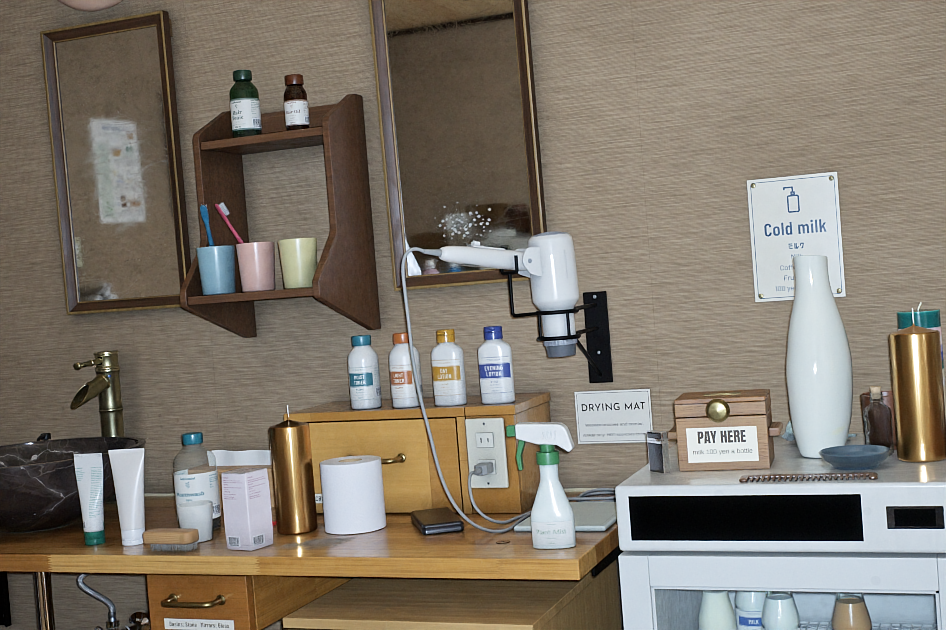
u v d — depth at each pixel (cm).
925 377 175.4
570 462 232.1
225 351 257.3
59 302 271.6
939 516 161.0
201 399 260.0
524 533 197.9
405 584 210.7
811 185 214.0
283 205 250.7
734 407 181.5
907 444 177.0
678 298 223.3
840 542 165.7
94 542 215.9
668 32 221.4
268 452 244.9
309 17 246.4
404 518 218.3
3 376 278.1
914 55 207.1
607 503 212.8
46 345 273.4
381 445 223.0
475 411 216.2
